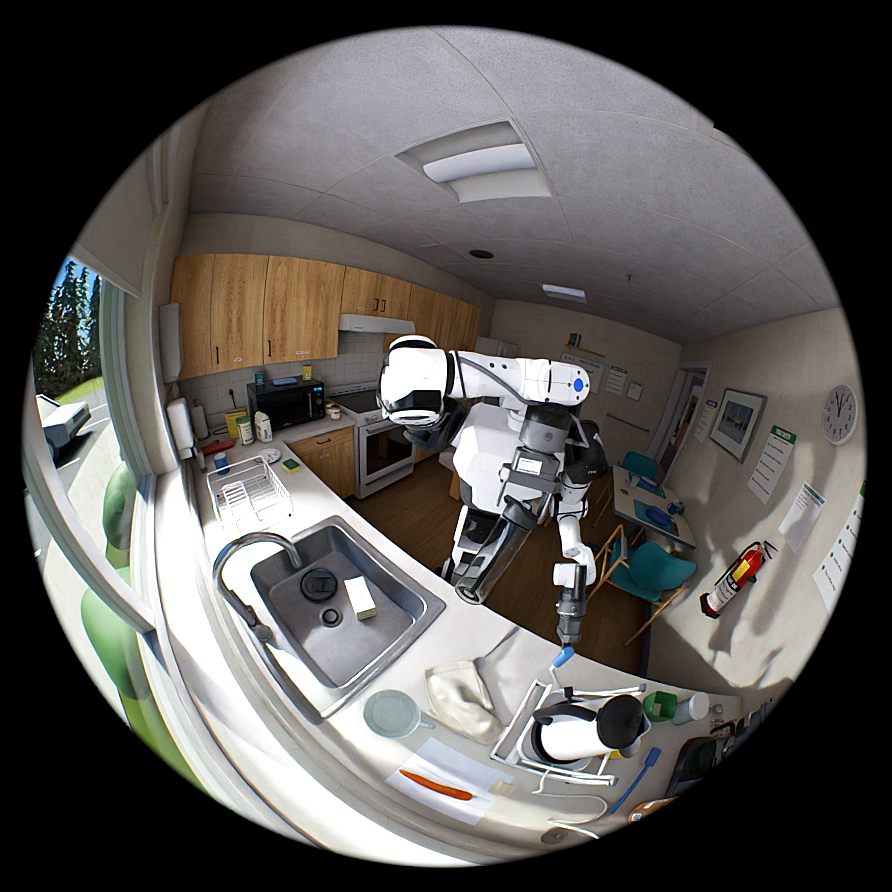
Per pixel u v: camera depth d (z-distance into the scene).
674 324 1.791
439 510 2.301
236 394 1.425
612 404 3.374
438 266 2.539
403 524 2.054
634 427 3.235
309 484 1.040
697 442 1.572
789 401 0.372
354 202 1.003
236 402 1.446
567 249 1.308
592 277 1.671
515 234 1.315
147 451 0.450
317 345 1.581
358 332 2.158
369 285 1.690
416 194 0.937
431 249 1.946
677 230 0.497
